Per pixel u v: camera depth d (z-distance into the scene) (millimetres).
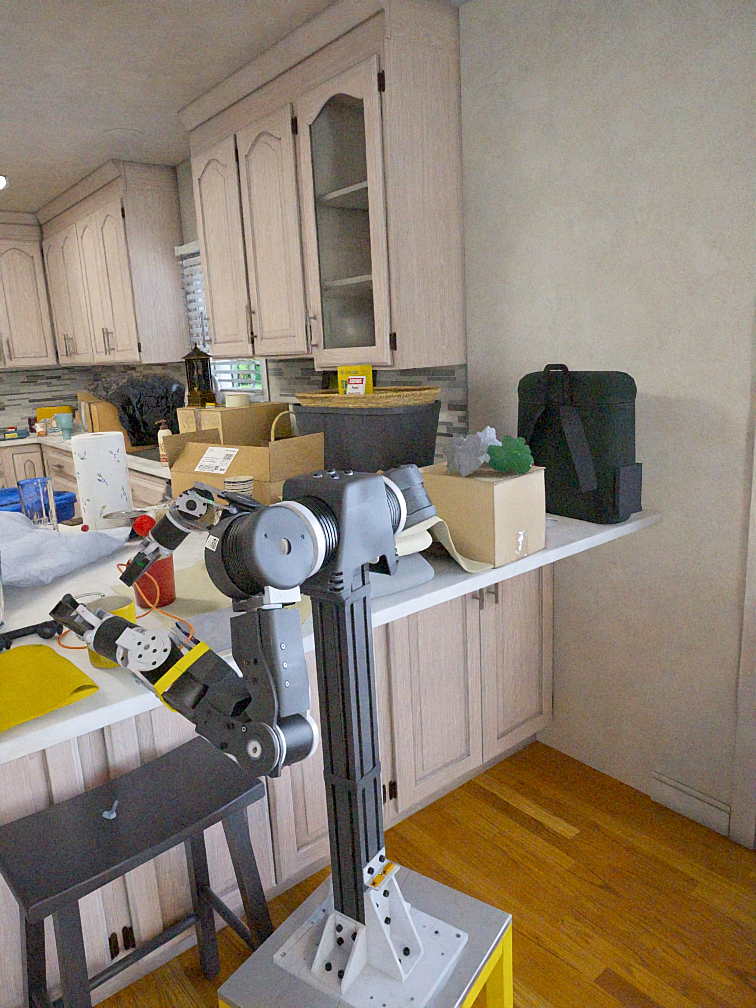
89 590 1560
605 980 1561
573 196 2018
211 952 1595
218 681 843
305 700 812
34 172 3858
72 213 4409
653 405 1939
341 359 2450
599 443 1810
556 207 2068
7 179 3879
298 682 806
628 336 1961
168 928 1549
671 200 1802
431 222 2260
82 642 1273
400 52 2096
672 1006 1492
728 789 1964
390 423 2118
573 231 2038
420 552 1709
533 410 1977
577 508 1905
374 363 2321
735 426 1776
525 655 2239
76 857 1138
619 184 1904
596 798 2173
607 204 1941
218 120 2858
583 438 1838
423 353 2314
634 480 1832
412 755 1969
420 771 2007
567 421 1848
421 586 1470
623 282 1944
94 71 2555
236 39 2357
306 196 2444
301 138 2409
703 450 1851
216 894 1628
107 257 4010
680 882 1826
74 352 4782
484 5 2140
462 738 2105
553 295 2128
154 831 1196
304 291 2581
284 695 781
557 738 2428
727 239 1713
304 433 2367
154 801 1275
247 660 799
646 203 1855
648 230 1863
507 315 2278
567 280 2082
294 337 2669
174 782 1326
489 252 2290
